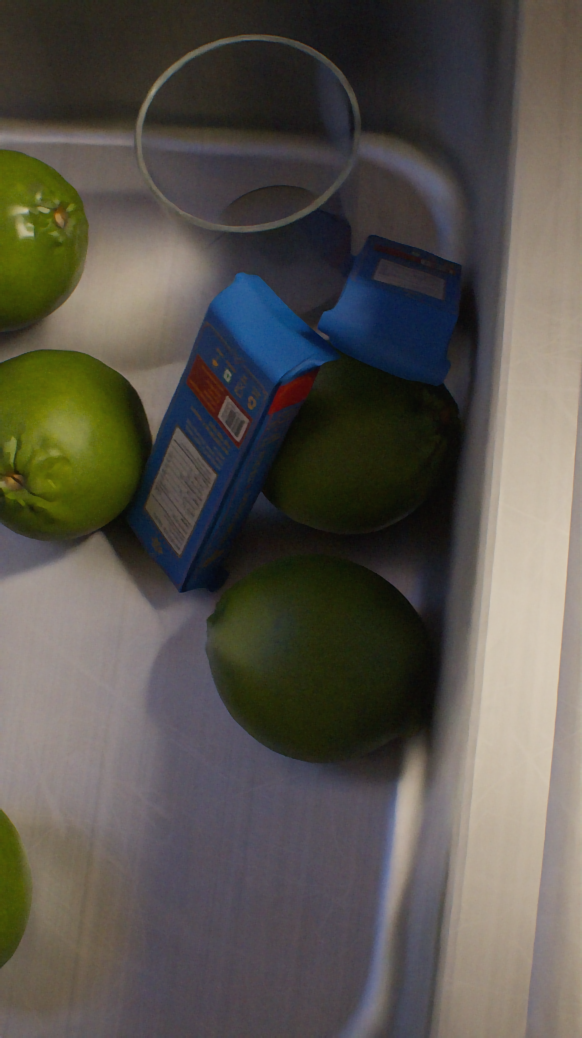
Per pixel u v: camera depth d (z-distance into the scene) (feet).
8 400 1.717
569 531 1.273
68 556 1.888
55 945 1.770
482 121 1.754
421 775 1.744
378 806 1.772
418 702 1.688
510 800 1.224
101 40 1.867
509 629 1.258
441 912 1.216
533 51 1.386
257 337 1.578
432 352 1.558
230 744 1.809
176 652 1.844
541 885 1.205
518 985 1.187
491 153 1.645
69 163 2.017
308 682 1.621
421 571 1.828
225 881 1.770
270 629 1.639
